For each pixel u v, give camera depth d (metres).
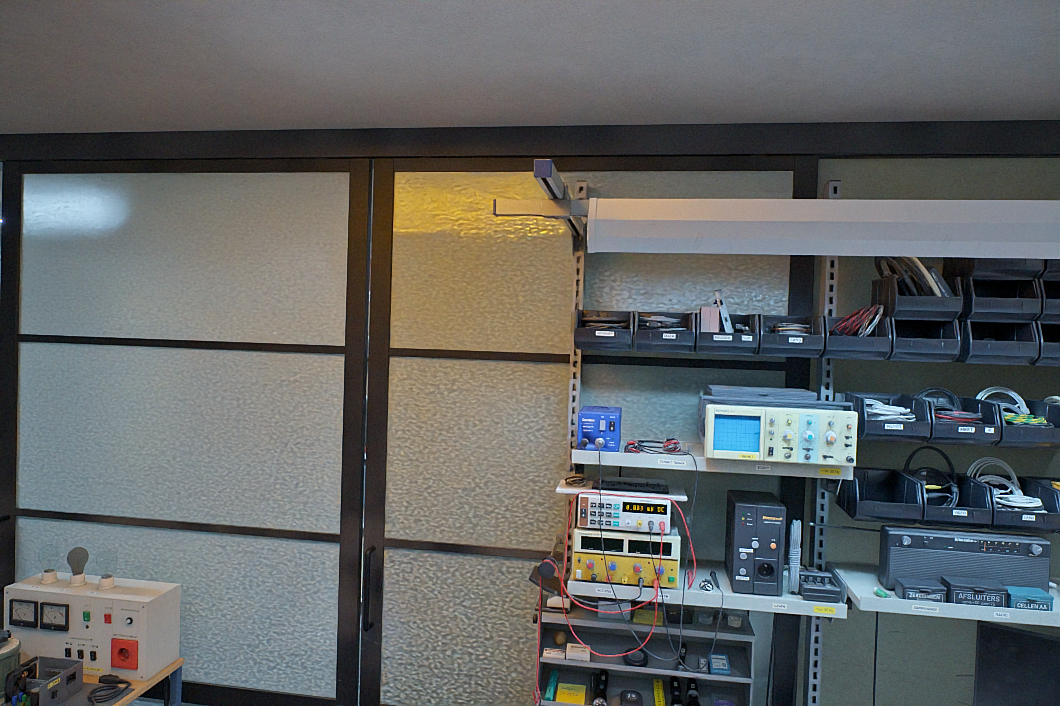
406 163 2.179
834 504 2.047
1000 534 1.708
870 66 1.565
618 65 1.609
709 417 1.653
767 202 1.310
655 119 2.001
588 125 2.078
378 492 2.208
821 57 1.525
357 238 2.206
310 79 1.765
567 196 1.547
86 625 2.105
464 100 1.889
